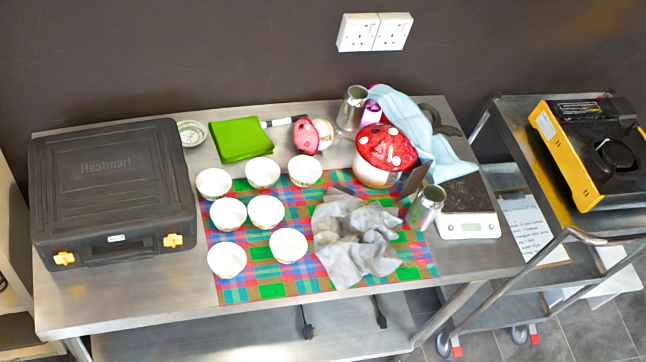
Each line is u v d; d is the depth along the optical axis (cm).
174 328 174.1
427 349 195.0
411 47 121.1
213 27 109.2
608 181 113.4
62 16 100.2
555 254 152.7
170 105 129.5
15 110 121.3
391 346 173.4
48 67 111.5
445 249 117.4
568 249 154.1
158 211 104.6
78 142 111.3
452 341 182.8
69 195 105.8
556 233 119.2
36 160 109.1
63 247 104.3
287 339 173.5
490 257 117.1
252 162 119.8
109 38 107.4
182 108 131.2
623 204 117.8
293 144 127.7
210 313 113.8
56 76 114.3
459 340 196.7
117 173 107.8
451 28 116.6
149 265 113.9
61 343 182.8
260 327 174.9
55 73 113.5
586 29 120.8
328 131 120.0
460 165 122.5
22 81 113.6
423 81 132.7
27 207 156.3
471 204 118.5
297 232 112.4
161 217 104.1
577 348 196.8
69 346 123.9
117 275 112.9
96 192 106.2
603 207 117.7
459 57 125.7
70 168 108.2
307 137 119.3
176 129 113.0
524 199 160.3
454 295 141.1
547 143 125.5
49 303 110.2
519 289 145.8
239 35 112.2
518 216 157.6
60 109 124.0
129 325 112.5
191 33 109.8
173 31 108.6
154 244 110.2
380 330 175.4
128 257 106.2
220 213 117.6
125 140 111.3
